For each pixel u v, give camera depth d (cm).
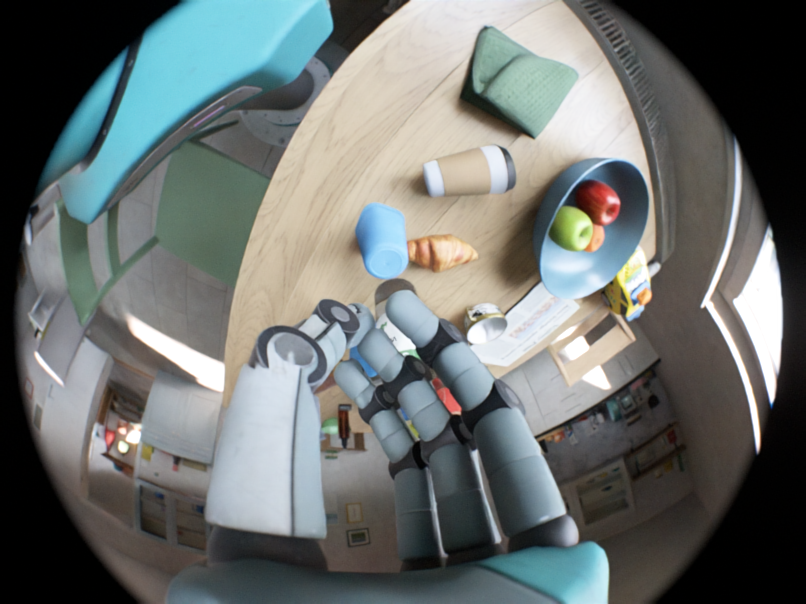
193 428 167.9
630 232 28.3
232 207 48.5
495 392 6.0
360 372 9.3
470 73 16.1
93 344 114.0
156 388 157.7
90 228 48.3
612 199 22.4
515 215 32.5
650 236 35.8
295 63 8.4
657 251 43.3
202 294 116.8
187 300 117.1
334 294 40.5
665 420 110.6
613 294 42.4
